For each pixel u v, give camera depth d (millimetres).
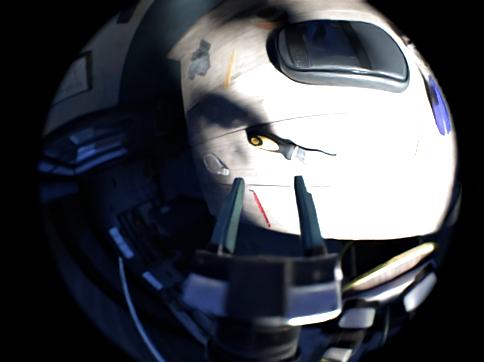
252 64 209
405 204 114
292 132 233
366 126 144
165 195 3619
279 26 121
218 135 340
